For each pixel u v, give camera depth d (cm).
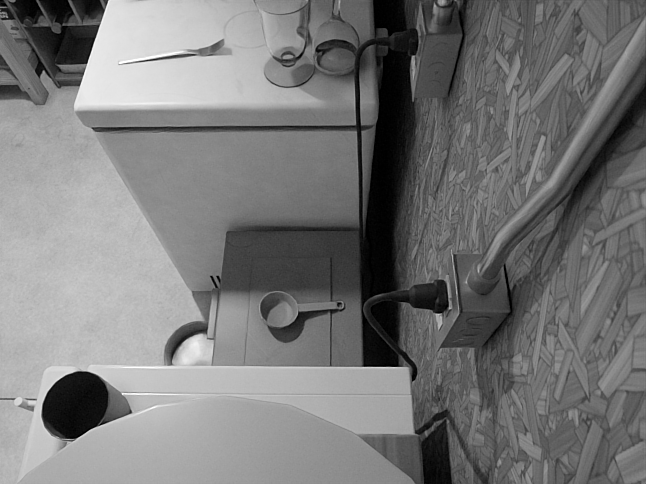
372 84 92.6
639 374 25.8
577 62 32.4
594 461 30.2
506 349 46.2
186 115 92.2
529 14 40.4
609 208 28.7
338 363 109.1
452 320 46.2
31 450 65.3
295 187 111.6
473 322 46.5
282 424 21.8
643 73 23.3
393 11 134.5
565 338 34.3
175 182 110.4
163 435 21.6
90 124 94.4
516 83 43.6
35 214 181.2
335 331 112.5
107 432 21.9
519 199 43.0
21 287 167.9
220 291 117.4
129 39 99.2
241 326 113.3
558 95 35.3
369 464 21.1
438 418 76.5
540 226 38.6
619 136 27.7
